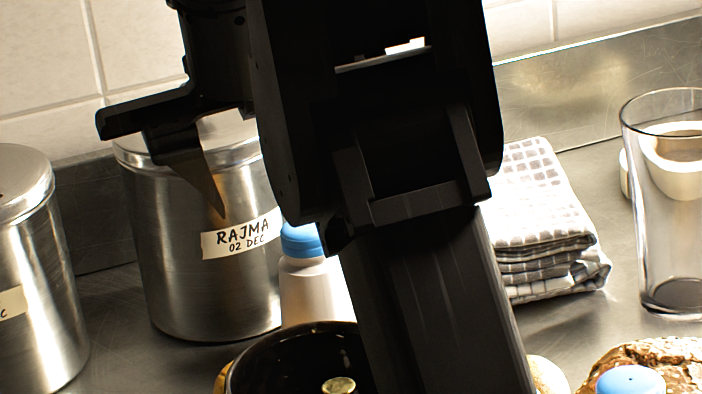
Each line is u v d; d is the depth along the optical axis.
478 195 0.581
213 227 1.089
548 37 1.349
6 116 1.214
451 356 0.572
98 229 1.247
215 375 1.096
